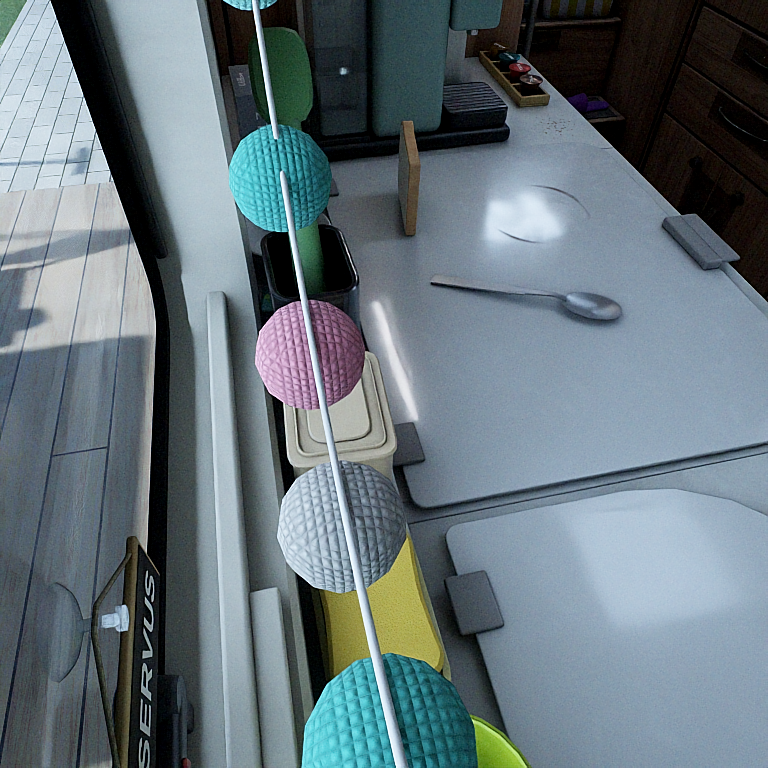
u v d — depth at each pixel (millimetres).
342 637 314
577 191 757
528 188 760
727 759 343
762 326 592
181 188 388
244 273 441
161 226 405
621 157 836
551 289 626
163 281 432
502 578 414
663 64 2114
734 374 547
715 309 608
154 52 327
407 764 99
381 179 770
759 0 1460
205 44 330
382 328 582
